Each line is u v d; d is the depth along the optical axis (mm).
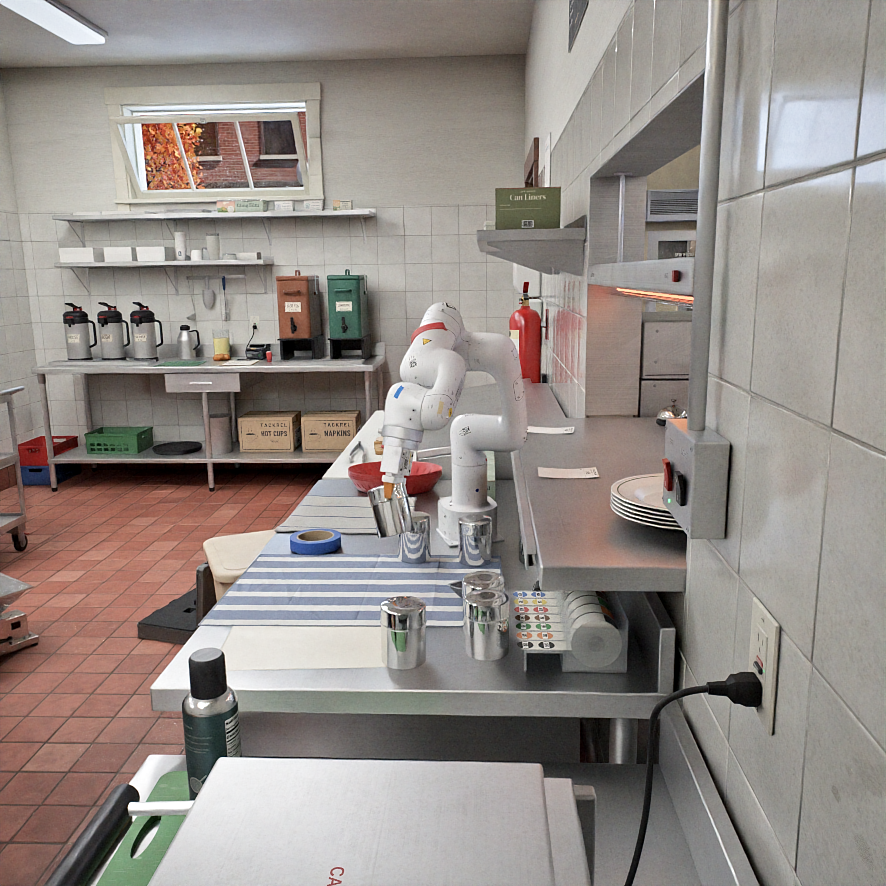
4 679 3135
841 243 629
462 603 1474
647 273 1358
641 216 2168
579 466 1714
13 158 6061
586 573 1136
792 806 737
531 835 672
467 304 6091
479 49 5582
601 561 1151
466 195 5929
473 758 1274
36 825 2297
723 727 949
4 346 5956
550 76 3476
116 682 3093
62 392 6413
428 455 2374
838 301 635
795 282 722
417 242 6018
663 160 1844
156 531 4917
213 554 2917
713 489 918
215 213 5784
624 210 2168
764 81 804
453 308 1607
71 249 5878
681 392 2392
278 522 5055
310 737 1283
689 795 973
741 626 879
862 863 601
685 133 1484
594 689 1167
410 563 1679
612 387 2267
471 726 1263
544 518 1356
